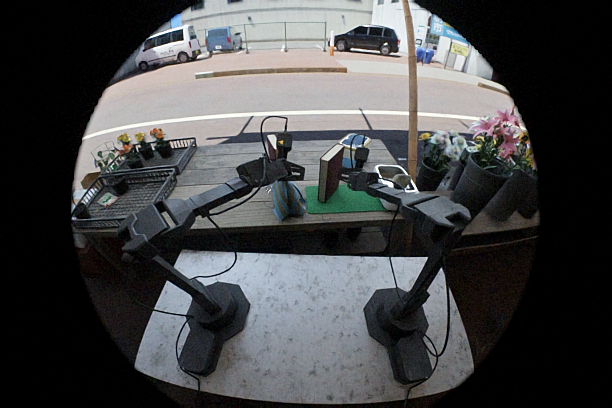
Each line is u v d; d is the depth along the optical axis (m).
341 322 0.634
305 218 0.853
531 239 1.140
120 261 1.060
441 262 0.422
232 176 1.068
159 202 0.389
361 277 0.746
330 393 0.494
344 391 0.497
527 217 1.089
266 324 0.628
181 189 0.993
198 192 0.975
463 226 0.363
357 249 1.181
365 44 10.119
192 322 0.615
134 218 0.346
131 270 1.144
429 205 0.396
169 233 0.335
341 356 0.563
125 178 1.003
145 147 1.183
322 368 0.540
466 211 0.369
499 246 1.129
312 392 0.496
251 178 0.467
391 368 0.533
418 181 1.378
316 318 0.643
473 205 0.950
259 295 0.697
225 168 1.124
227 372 0.526
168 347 0.561
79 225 0.776
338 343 0.589
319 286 0.722
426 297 0.527
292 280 0.738
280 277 0.746
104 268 1.080
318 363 0.550
